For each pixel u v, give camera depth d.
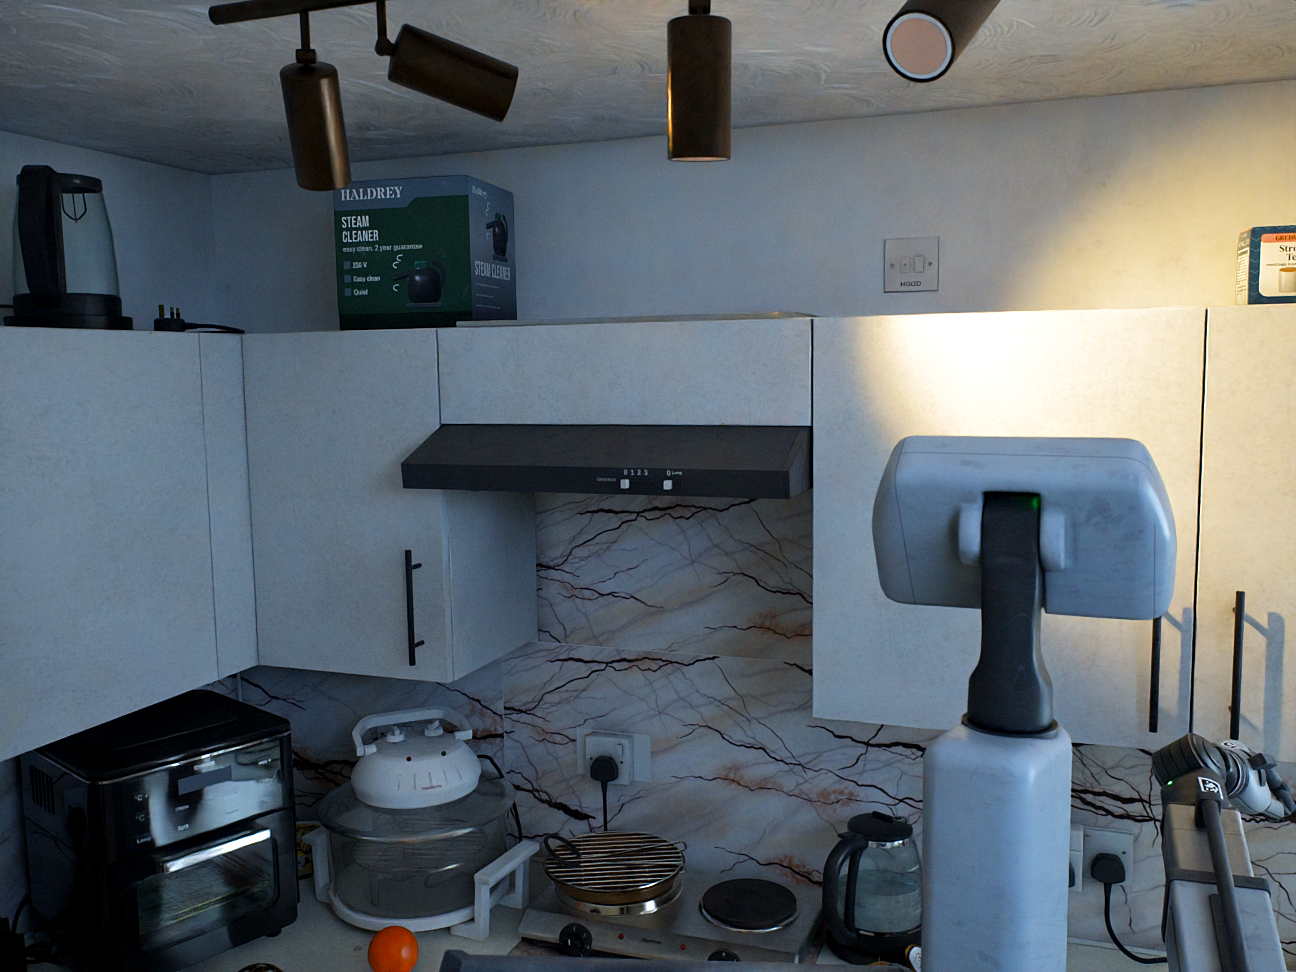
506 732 2.193
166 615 1.767
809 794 1.994
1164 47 1.449
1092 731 1.503
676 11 1.273
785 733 1.997
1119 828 1.819
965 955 0.798
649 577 2.054
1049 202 1.756
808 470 1.591
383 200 1.855
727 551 1.997
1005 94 1.693
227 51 1.407
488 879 1.863
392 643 1.870
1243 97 1.650
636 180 1.983
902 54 0.821
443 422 1.792
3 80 1.523
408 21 1.296
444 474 1.664
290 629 1.938
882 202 1.843
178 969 1.755
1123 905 1.830
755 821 2.034
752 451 1.548
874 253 1.856
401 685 2.265
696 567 2.021
